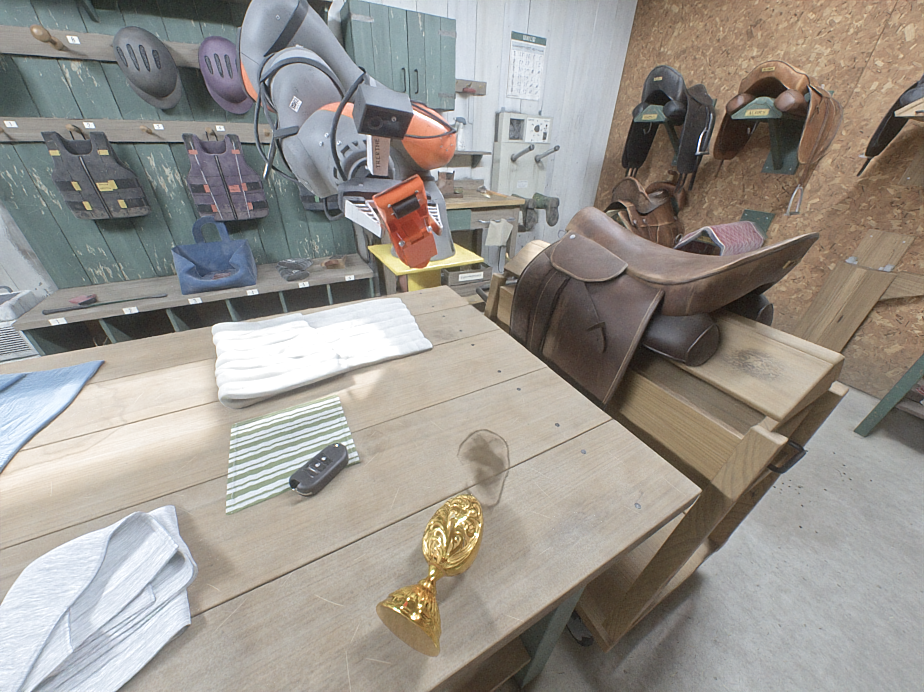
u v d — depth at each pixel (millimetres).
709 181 2269
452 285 2549
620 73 2619
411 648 268
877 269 1644
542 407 523
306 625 279
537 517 368
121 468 405
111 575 289
